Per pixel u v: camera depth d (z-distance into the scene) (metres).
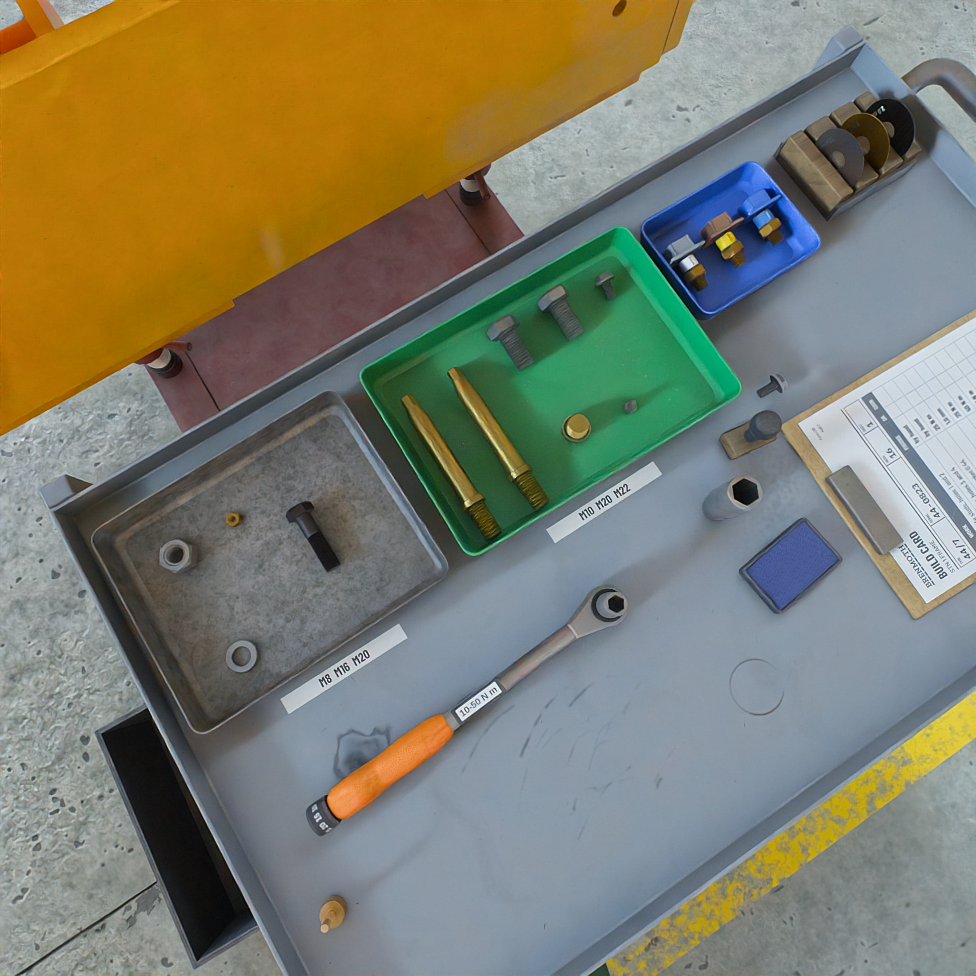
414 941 0.560
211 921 1.279
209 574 0.621
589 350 0.667
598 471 0.641
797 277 0.689
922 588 0.617
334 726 0.596
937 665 0.607
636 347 0.668
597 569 0.626
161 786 1.356
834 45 0.719
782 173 0.714
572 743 0.593
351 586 0.618
